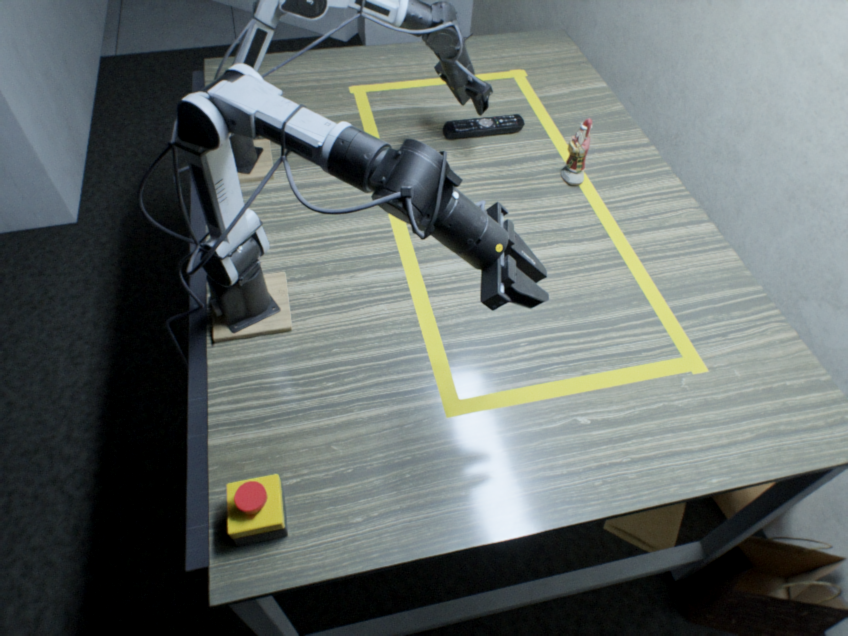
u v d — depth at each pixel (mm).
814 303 1293
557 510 827
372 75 1513
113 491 1604
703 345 1012
